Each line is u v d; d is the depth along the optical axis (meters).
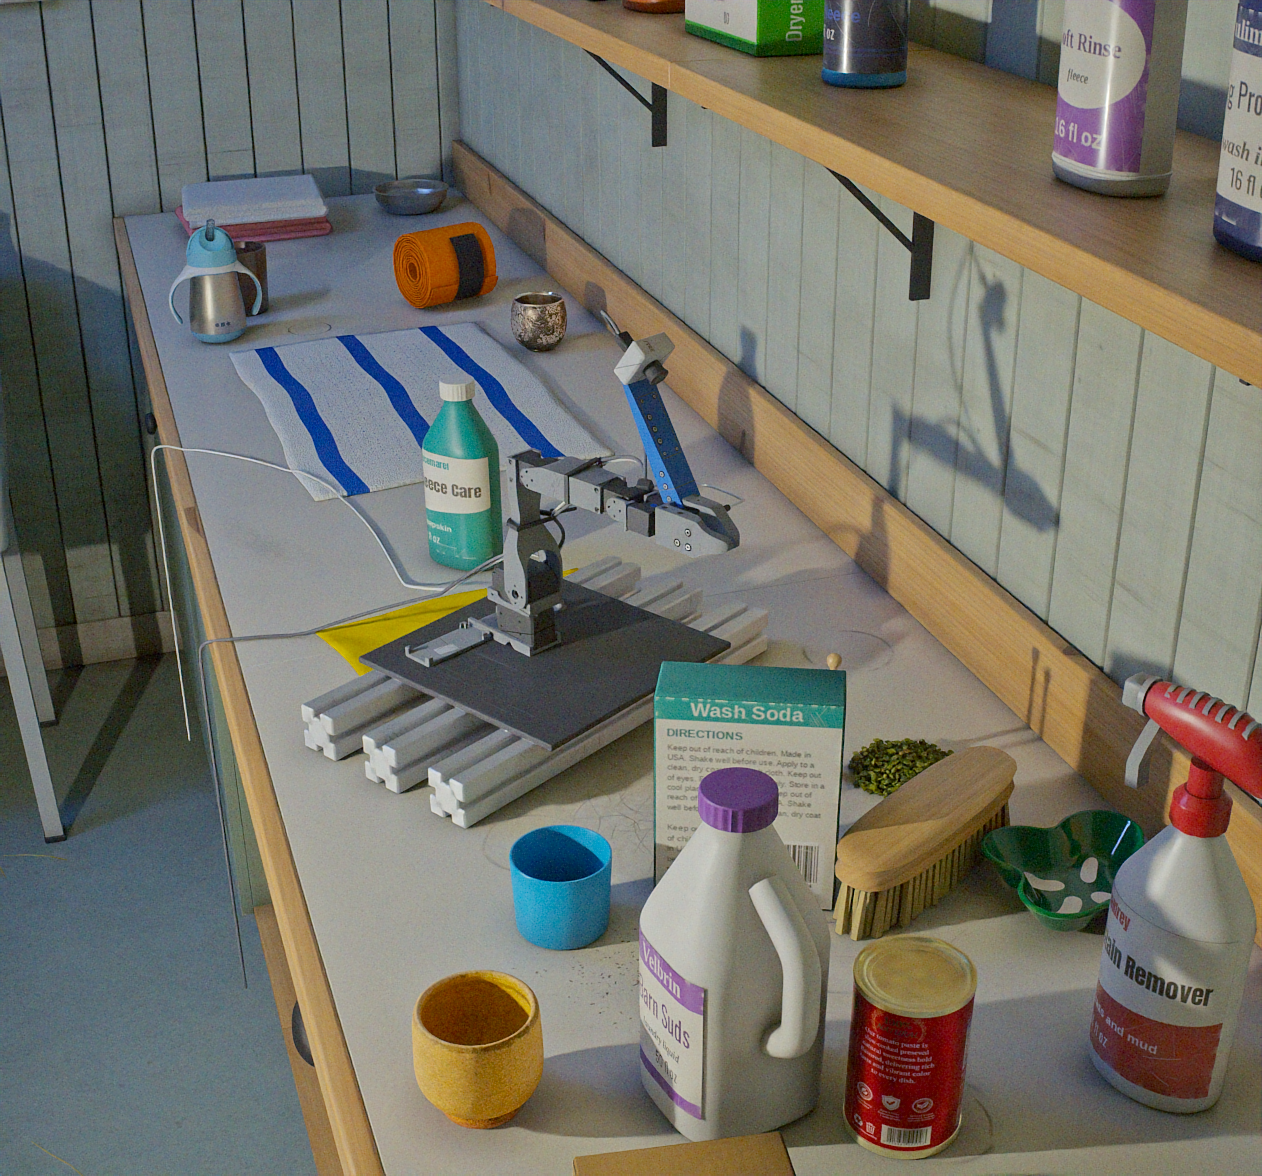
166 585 3.464
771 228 1.908
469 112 3.188
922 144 1.110
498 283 2.705
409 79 3.208
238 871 2.534
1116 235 0.903
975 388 1.521
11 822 2.955
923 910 1.245
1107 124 0.964
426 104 3.238
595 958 1.197
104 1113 2.312
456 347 2.401
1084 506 1.378
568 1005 1.151
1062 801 1.374
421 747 1.388
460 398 1.693
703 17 1.520
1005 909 1.245
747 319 2.014
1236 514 1.188
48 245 3.114
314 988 1.164
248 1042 2.451
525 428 2.115
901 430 1.673
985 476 1.527
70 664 3.456
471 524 1.729
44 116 3.018
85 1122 2.295
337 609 1.682
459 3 3.146
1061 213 0.945
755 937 0.976
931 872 1.236
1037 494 1.445
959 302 1.526
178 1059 2.416
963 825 1.239
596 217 2.522
